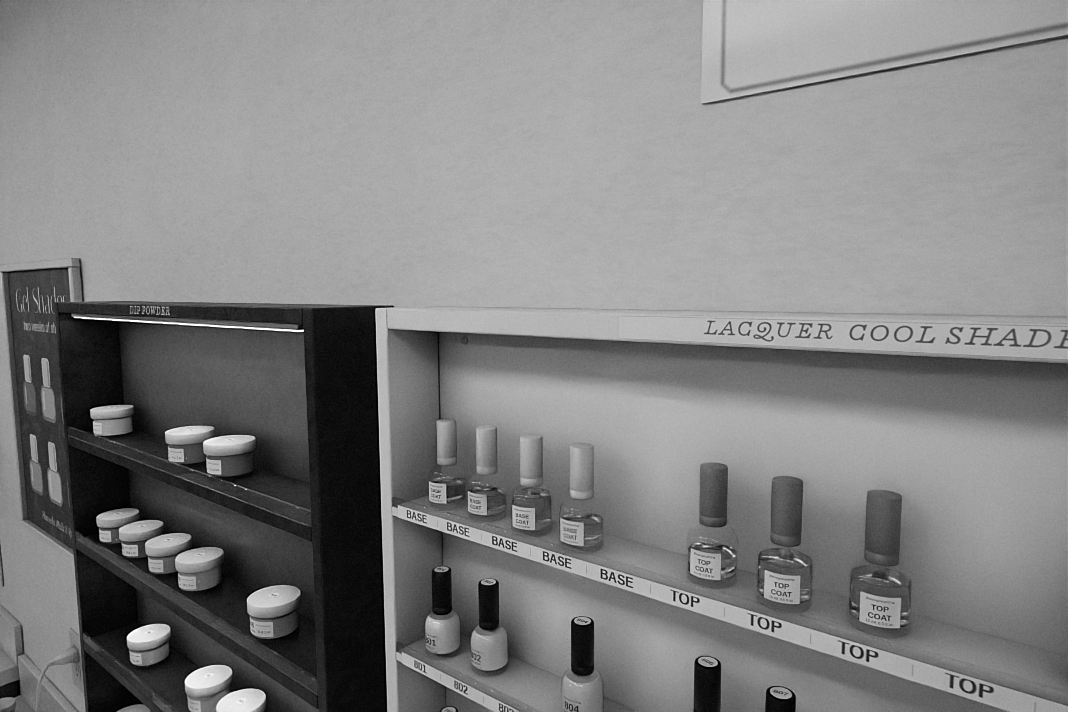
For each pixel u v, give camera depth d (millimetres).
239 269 880
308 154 764
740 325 387
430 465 635
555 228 555
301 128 768
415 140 651
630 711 526
